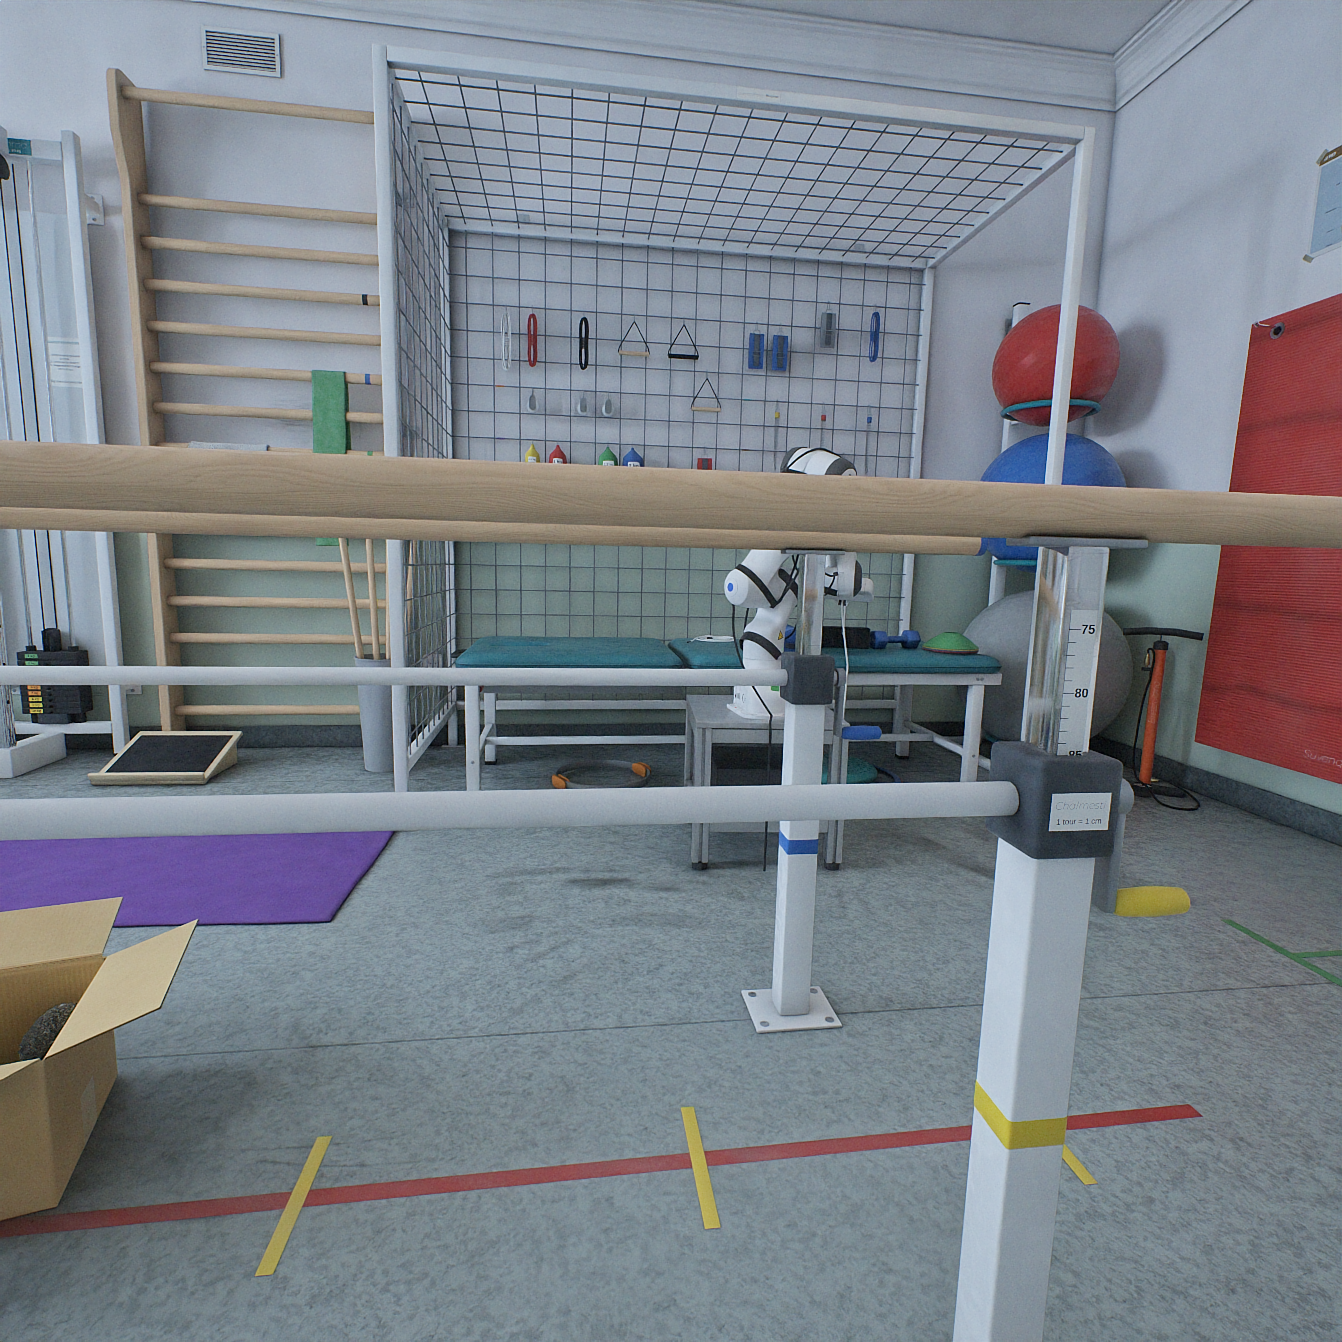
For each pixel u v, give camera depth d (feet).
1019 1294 2.122
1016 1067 2.011
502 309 9.582
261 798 1.706
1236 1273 2.766
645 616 10.287
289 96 8.914
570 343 9.654
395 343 6.505
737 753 6.934
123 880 5.783
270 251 8.845
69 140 8.332
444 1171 3.139
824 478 1.753
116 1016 2.992
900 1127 3.448
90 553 9.131
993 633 9.393
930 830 7.390
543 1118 3.450
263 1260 2.721
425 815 1.733
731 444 10.231
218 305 9.133
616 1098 3.591
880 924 5.412
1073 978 1.992
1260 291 8.127
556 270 9.602
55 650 9.110
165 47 8.672
